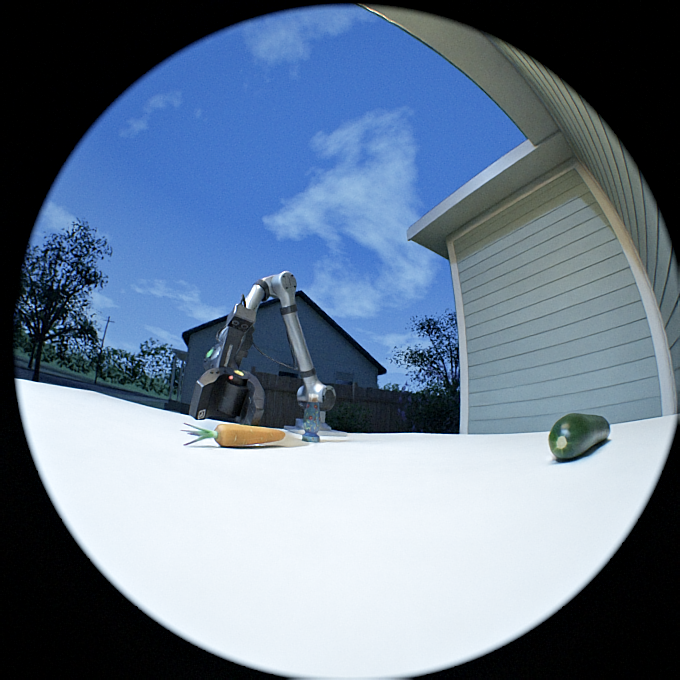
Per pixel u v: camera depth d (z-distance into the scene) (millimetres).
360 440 617
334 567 62
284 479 180
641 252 638
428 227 2434
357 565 64
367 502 140
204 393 330
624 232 812
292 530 90
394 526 101
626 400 787
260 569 54
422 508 125
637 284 766
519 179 1535
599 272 1030
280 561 62
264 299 694
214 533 70
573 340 1211
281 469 215
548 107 751
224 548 61
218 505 100
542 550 50
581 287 1169
